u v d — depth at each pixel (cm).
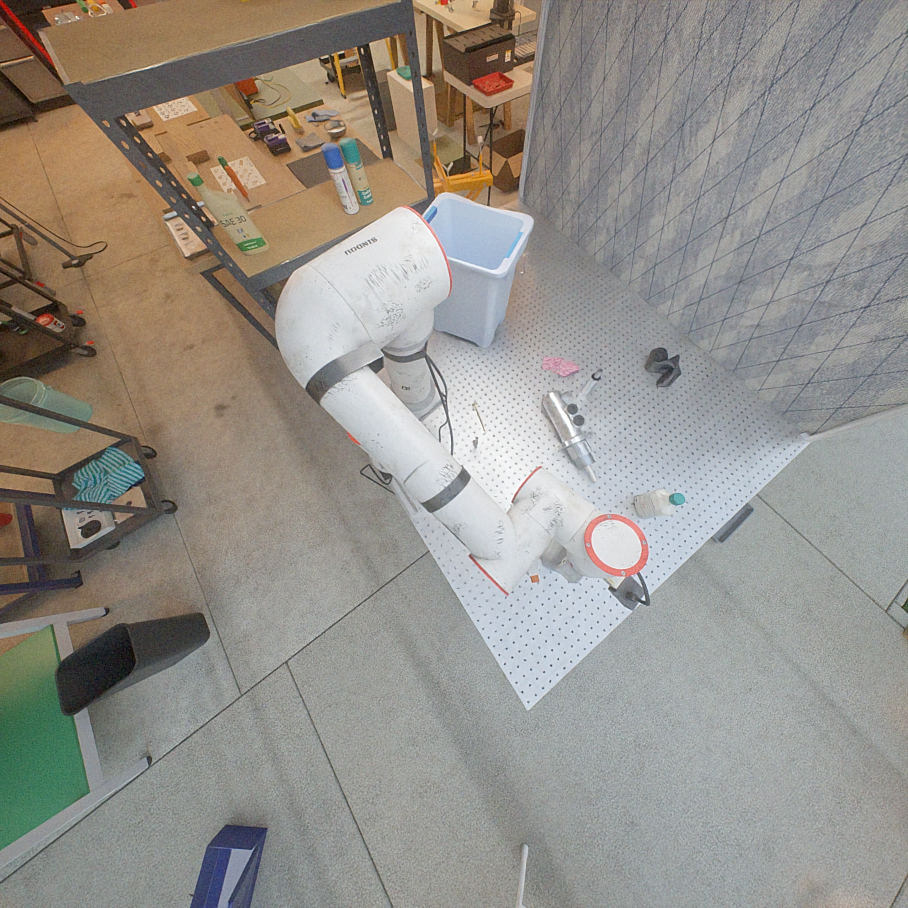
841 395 83.1
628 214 103.6
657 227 98.2
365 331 31.7
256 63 70.4
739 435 95.7
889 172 58.4
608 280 120.6
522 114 340.4
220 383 206.9
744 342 95.8
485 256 96.9
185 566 163.8
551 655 73.6
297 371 30.3
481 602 77.8
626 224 106.0
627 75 83.1
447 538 83.6
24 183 288.5
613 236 112.5
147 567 163.5
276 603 157.4
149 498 162.9
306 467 184.9
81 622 153.7
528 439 94.8
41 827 100.6
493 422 97.0
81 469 168.2
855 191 62.8
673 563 81.5
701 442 94.8
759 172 72.6
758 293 85.9
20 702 123.0
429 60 360.4
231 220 96.7
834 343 78.5
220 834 122.3
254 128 172.4
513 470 91.0
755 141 70.4
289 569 163.5
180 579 161.4
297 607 156.8
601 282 120.2
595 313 114.2
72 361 213.0
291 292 28.6
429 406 71.5
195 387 205.6
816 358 83.2
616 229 110.1
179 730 138.0
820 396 87.2
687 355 107.2
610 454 93.1
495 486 89.2
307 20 71.6
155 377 208.4
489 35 209.5
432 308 38.7
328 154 98.2
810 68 59.2
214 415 197.8
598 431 96.0
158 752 135.2
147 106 65.9
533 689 71.1
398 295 32.2
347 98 351.6
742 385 102.7
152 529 170.9
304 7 74.5
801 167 66.9
